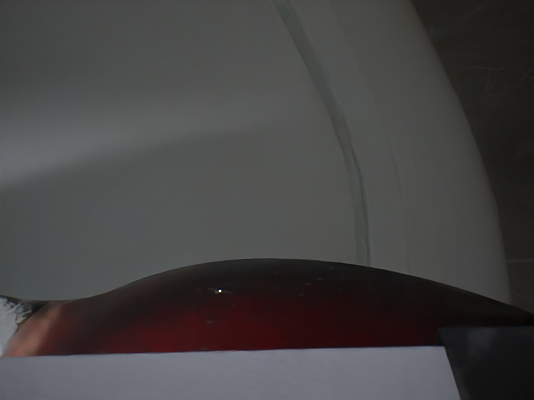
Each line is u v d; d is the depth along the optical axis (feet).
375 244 0.907
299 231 0.905
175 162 0.893
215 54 0.929
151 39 0.917
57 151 0.871
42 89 0.881
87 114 0.885
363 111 0.937
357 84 0.943
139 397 0.302
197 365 0.321
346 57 0.947
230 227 0.890
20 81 0.878
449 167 0.979
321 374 0.313
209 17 0.936
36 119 0.873
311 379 0.310
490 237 0.993
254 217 0.898
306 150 0.926
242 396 0.301
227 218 0.892
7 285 0.833
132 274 0.859
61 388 0.309
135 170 0.883
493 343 0.319
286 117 0.930
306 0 0.952
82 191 0.867
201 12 0.936
